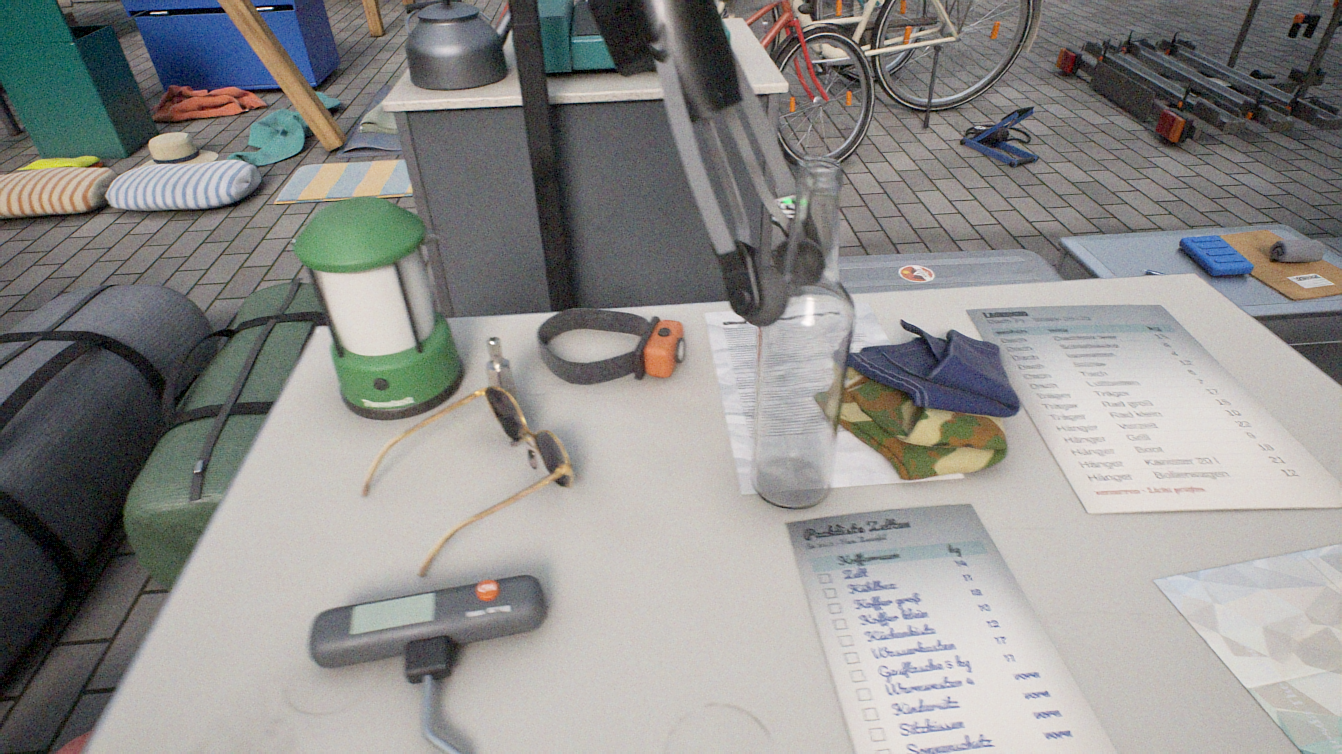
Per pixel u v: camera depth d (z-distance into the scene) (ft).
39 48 9.810
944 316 2.670
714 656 1.619
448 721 1.516
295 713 1.537
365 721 1.520
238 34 12.393
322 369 2.500
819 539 1.860
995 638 1.627
